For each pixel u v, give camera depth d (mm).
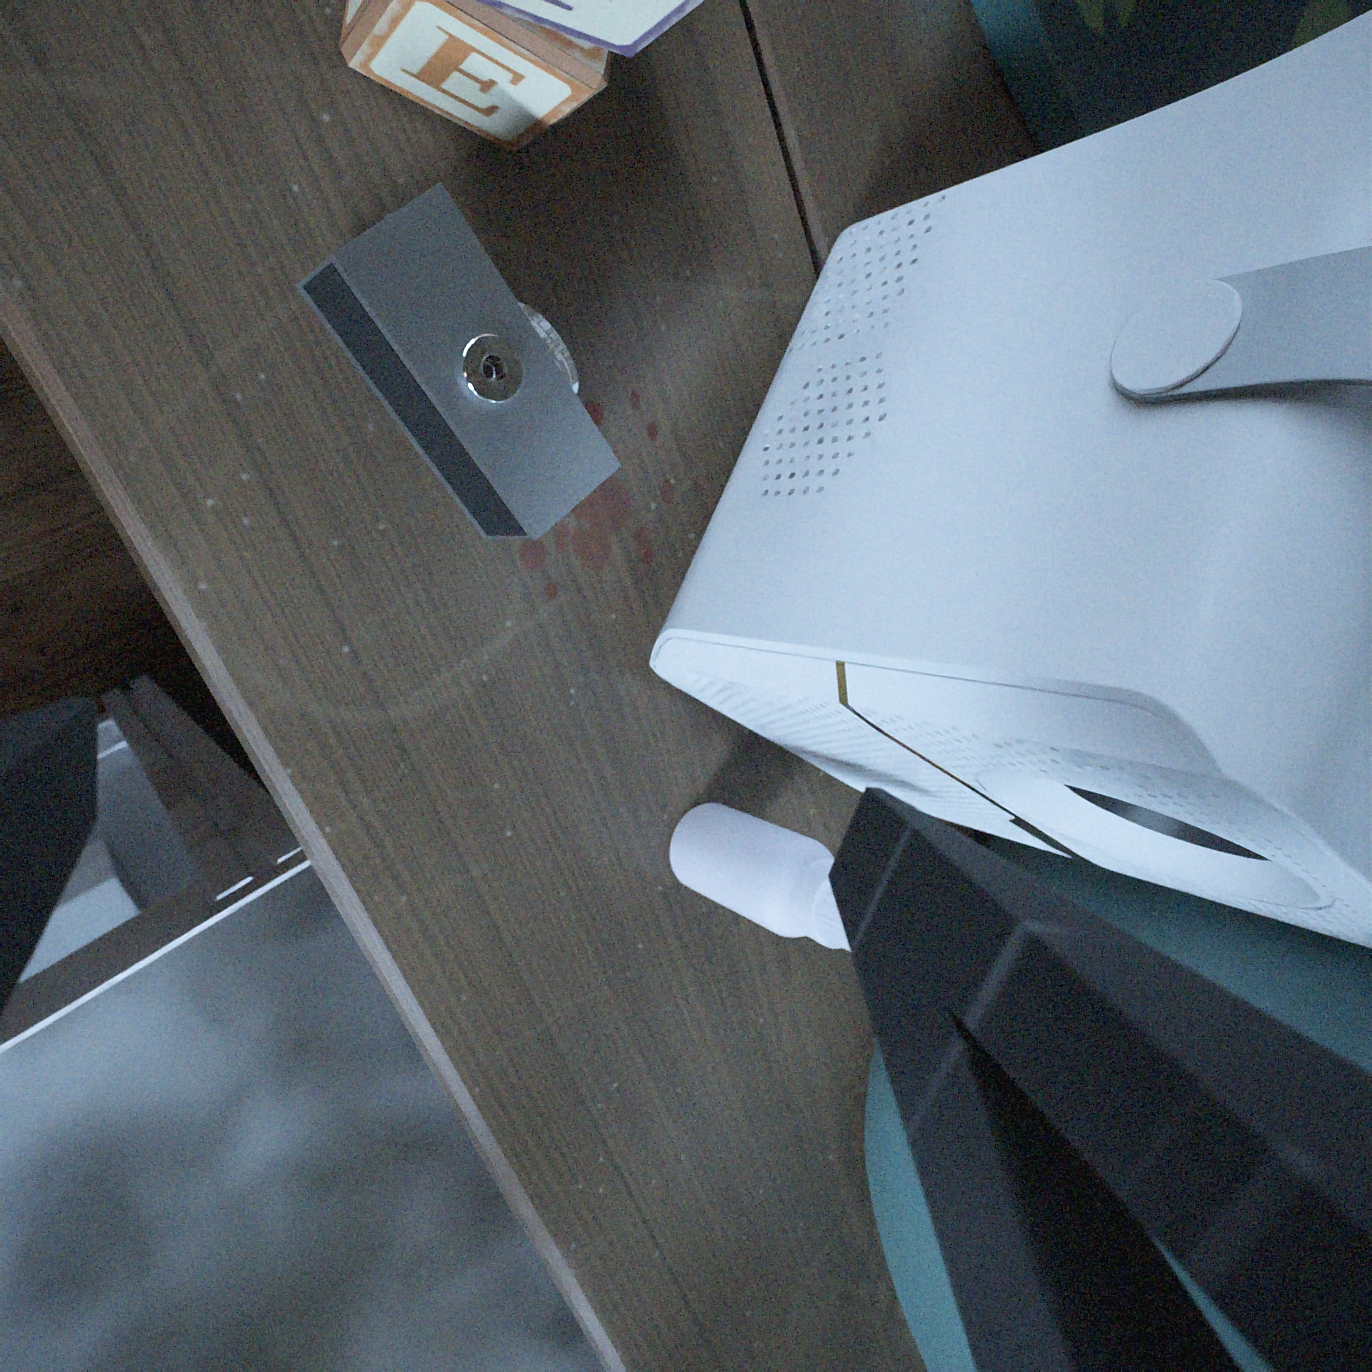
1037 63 299
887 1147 293
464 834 239
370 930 229
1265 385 140
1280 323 142
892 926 78
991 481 175
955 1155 69
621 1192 278
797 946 307
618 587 255
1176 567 141
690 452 263
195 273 193
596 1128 271
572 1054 264
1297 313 141
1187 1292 64
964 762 189
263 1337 374
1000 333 191
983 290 200
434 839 234
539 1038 257
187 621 201
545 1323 446
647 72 243
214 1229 359
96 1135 333
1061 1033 61
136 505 192
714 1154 297
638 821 267
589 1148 271
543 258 233
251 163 196
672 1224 291
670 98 248
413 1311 408
